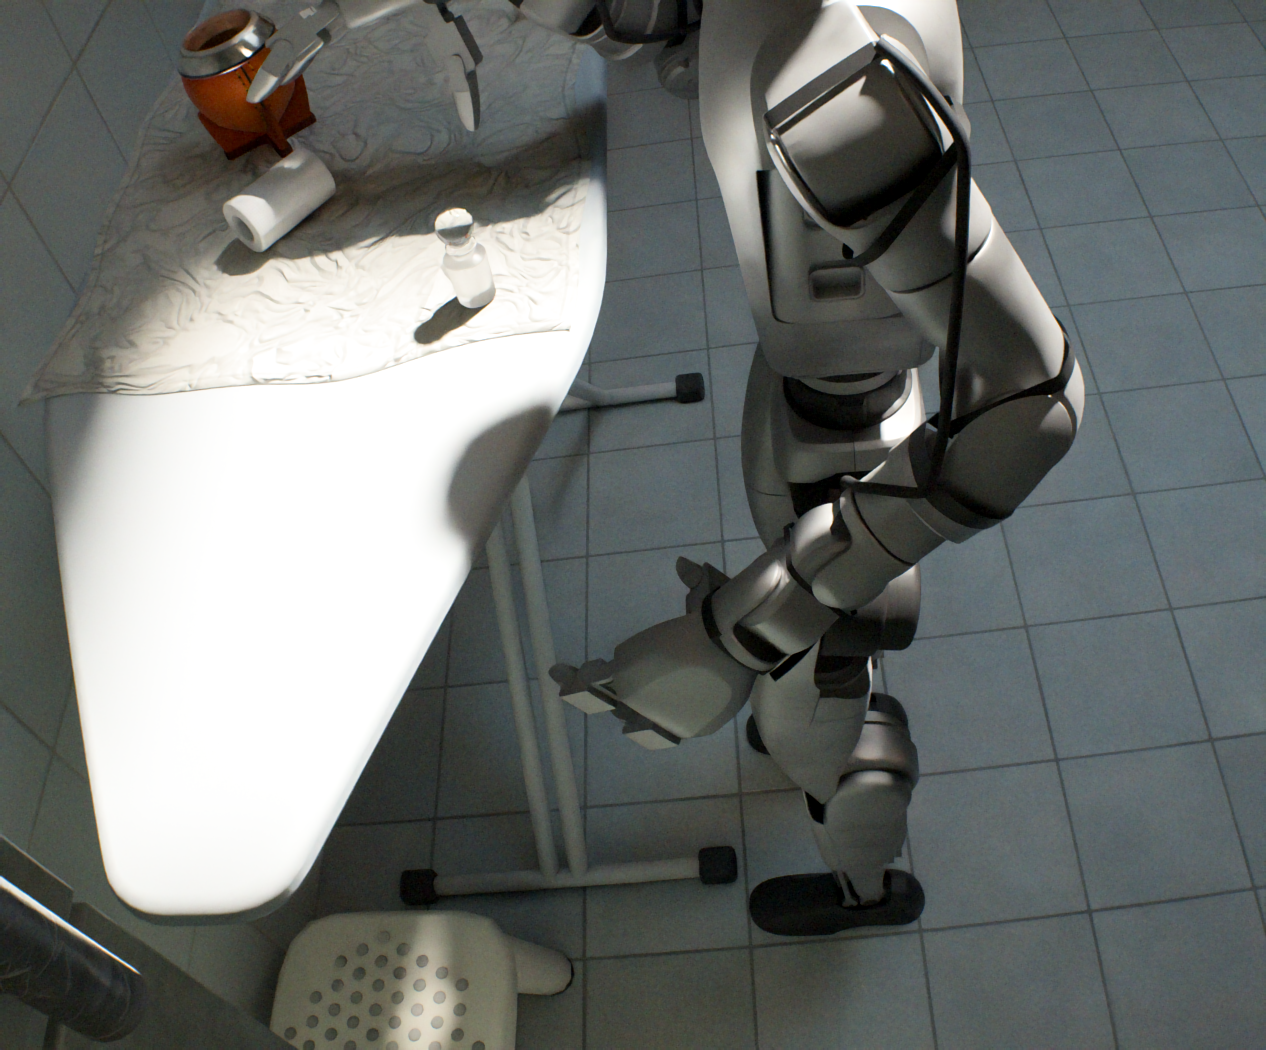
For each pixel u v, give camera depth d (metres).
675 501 1.859
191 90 0.925
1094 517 1.724
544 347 0.792
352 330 0.830
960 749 1.538
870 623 0.884
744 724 1.609
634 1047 1.368
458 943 1.252
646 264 2.207
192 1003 0.261
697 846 1.512
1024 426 0.643
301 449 0.768
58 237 1.113
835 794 1.129
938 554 1.727
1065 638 1.612
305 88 0.985
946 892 1.426
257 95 0.849
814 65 0.565
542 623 1.422
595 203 0.881
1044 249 2.081
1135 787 1.467
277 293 0.869
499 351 0.796
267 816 0.609
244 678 0.665
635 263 2.214
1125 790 1.467
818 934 1.415
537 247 0.854
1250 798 1.431
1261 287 1.952
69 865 1.013
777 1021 1.362
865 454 0.881
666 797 1.561
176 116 1.053
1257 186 2.106
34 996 0.148
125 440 0.800
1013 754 1.522
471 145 0.946
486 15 1.074
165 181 0.989
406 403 0.779
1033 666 1.594
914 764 1.136
